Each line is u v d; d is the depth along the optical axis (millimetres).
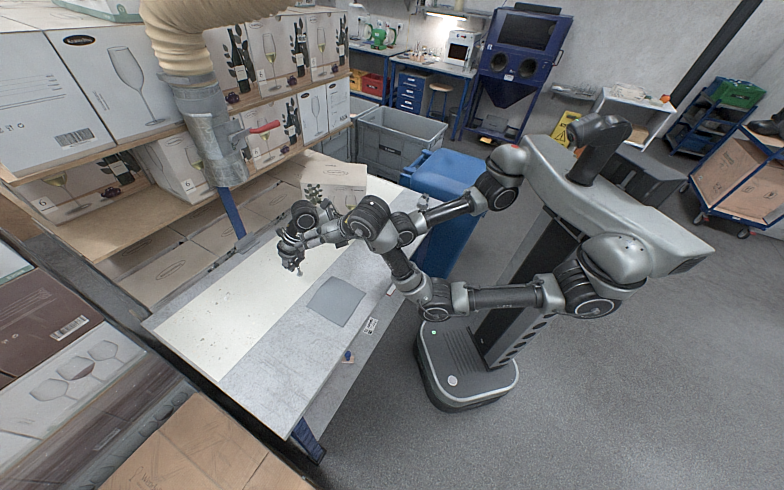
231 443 979
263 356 812
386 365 1654
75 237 749
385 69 3880
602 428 1511
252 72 875
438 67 3566
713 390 1714
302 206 786
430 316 748
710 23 2752
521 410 1541
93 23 568
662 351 1876
